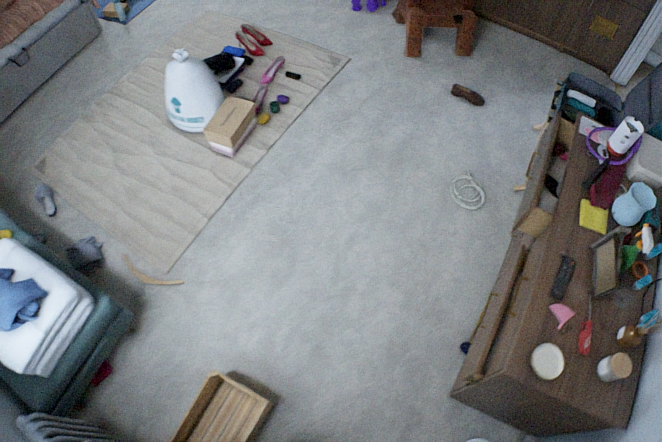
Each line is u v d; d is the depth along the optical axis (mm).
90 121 2831
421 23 2967
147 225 2414
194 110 2565
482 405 1705
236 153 2668
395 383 2009
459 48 3133
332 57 3126
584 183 1551
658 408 1035
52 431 1245
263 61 3104
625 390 1178
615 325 1288
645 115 1816
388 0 3560
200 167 2616
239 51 3009
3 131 2828
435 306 2201
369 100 2912
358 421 1921
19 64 2733
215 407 1933
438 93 2963
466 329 2139
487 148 2722
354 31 3309
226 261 2318
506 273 1770
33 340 1451
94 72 3112
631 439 1086
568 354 1246
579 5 2844
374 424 1914
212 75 2553
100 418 1885
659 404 1040
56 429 1273
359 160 2654
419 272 2295
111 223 2419
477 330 1982
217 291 2234
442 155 2684
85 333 1681
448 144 2730
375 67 3086
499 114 2879
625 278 1373
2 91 2702
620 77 3074
